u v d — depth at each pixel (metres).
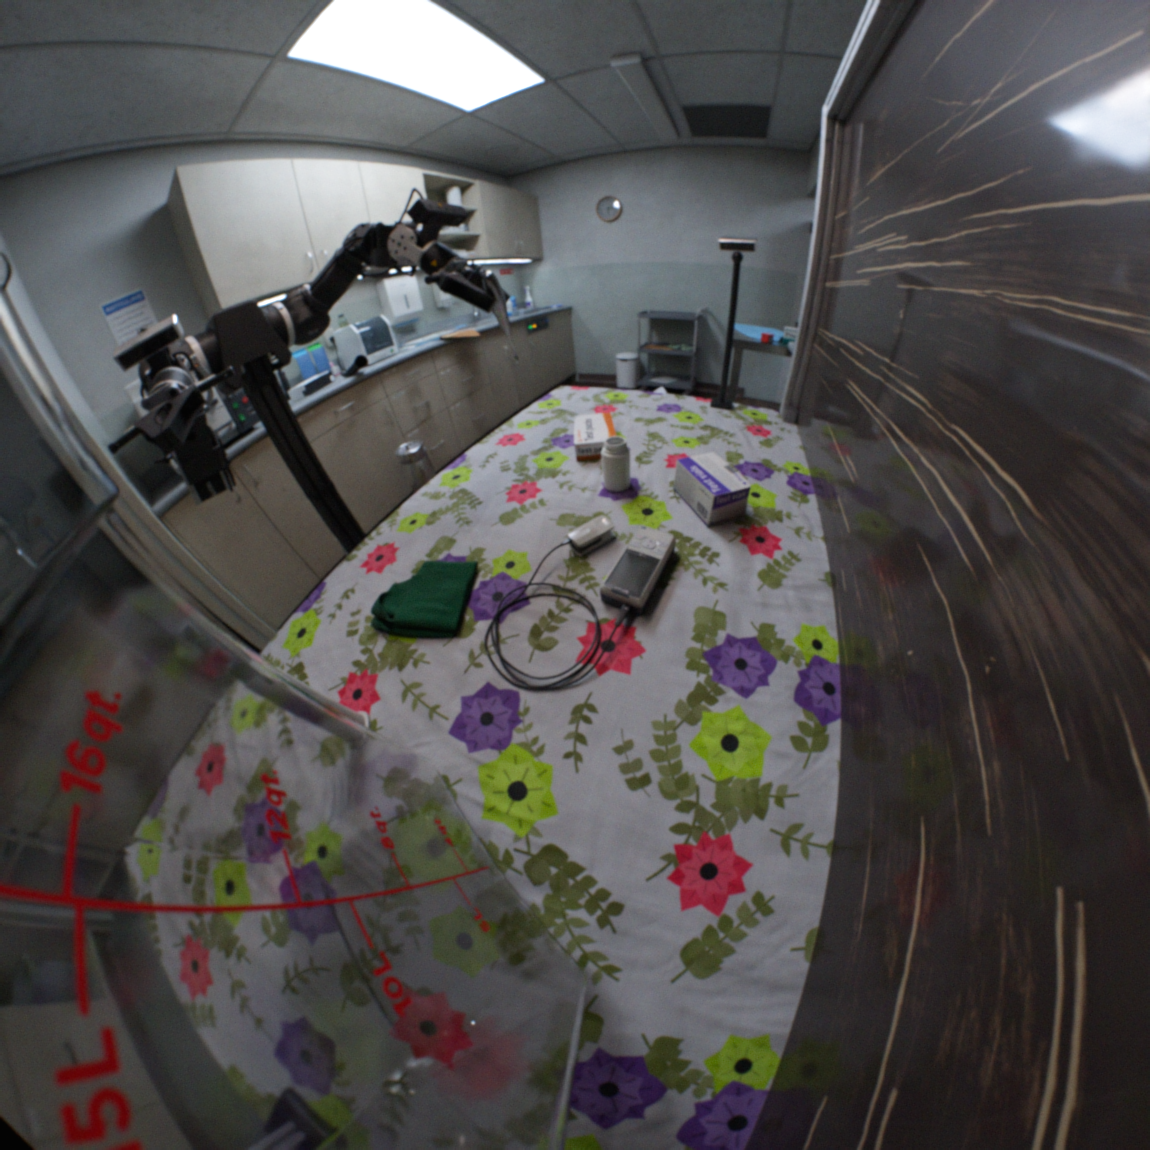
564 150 1.592
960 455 0.157
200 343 0.244
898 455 0.249
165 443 0.139
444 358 1.724
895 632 0.210
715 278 2.329
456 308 2.225
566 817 0.214
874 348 0.303
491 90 0.720
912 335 0.214
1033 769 0.056
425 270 0.358
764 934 0.130
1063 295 0.050
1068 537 0.068
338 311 1.335
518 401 2.612
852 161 0.263
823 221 0.420
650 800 0.222
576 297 2.843
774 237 1.887
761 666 0.305
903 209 0.177
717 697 0.286
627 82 0.734
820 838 0.178
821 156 0.326
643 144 1.536
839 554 0.368
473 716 0.278
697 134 1.321
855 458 0.358
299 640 0.330
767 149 1.353
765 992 0.094
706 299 2.497
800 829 0.188
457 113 0.852
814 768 0.224
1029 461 0.094
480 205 1.650
